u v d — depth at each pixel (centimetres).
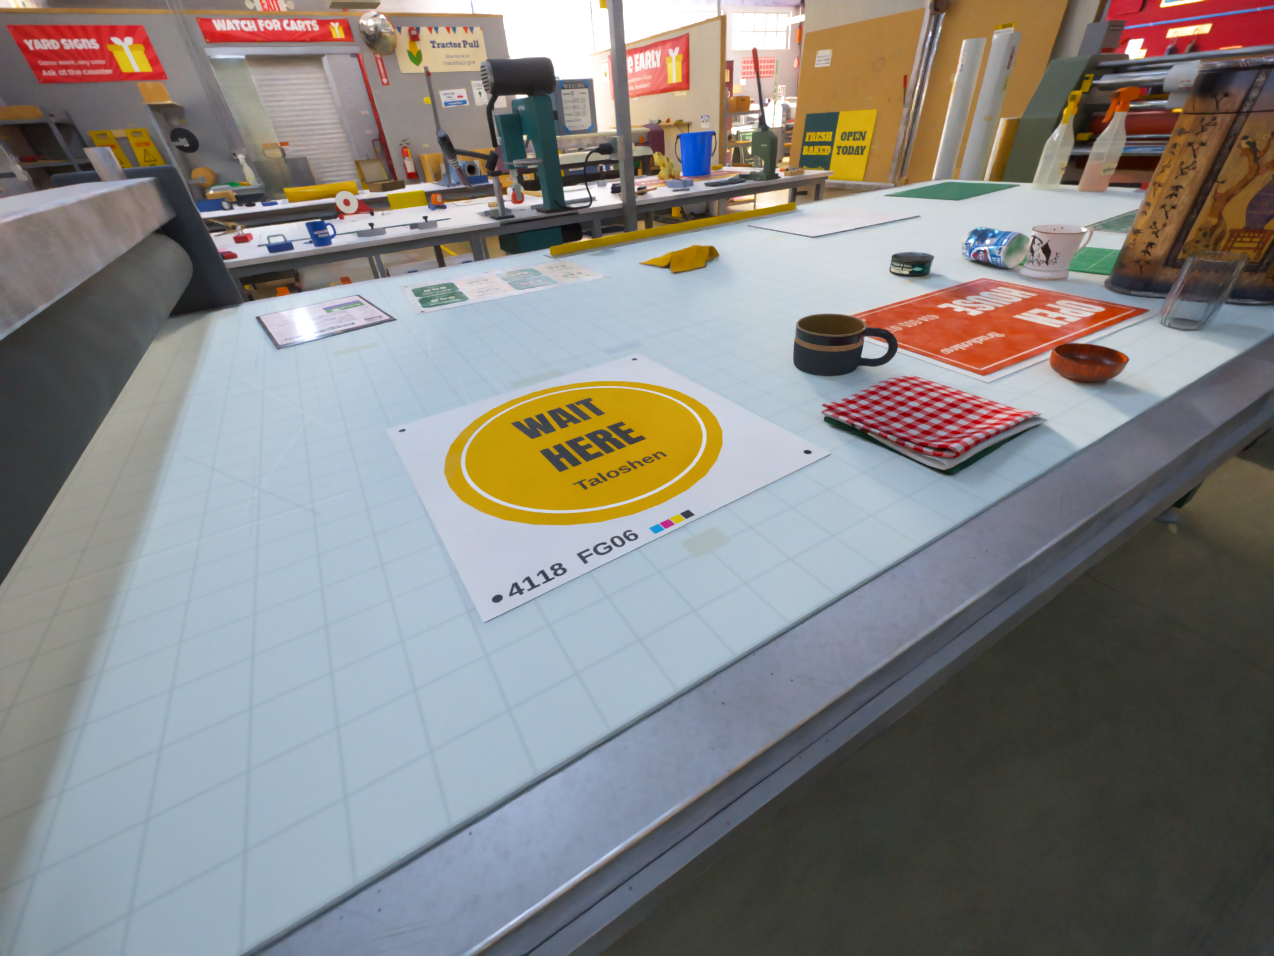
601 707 34.2
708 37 652.7
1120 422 58.7
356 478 59.4
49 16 568.5
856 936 94.0
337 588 44.9
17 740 35.0
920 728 124.2
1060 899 96.4
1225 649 136.0
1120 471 52.0
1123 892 96.6
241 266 221.2
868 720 36.9
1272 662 132.2
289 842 28.8
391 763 32.0
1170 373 67.6
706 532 47.8
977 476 52.2
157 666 39.3
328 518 53.4
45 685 38.5
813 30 533.0
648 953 93.9
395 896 26.7
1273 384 64.4
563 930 28.4
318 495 57.0
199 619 43.0
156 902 26.9
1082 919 93.9
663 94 760.3
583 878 27.0
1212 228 83.1
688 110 727.5
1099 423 58.8
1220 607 146.8
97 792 31.8
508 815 29.6
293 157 1128.5
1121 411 60.6
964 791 112.4
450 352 91.7
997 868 100.9
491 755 32.1
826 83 526.5
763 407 67.2
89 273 63.0
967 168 323.3
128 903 26.9
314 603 43.7
